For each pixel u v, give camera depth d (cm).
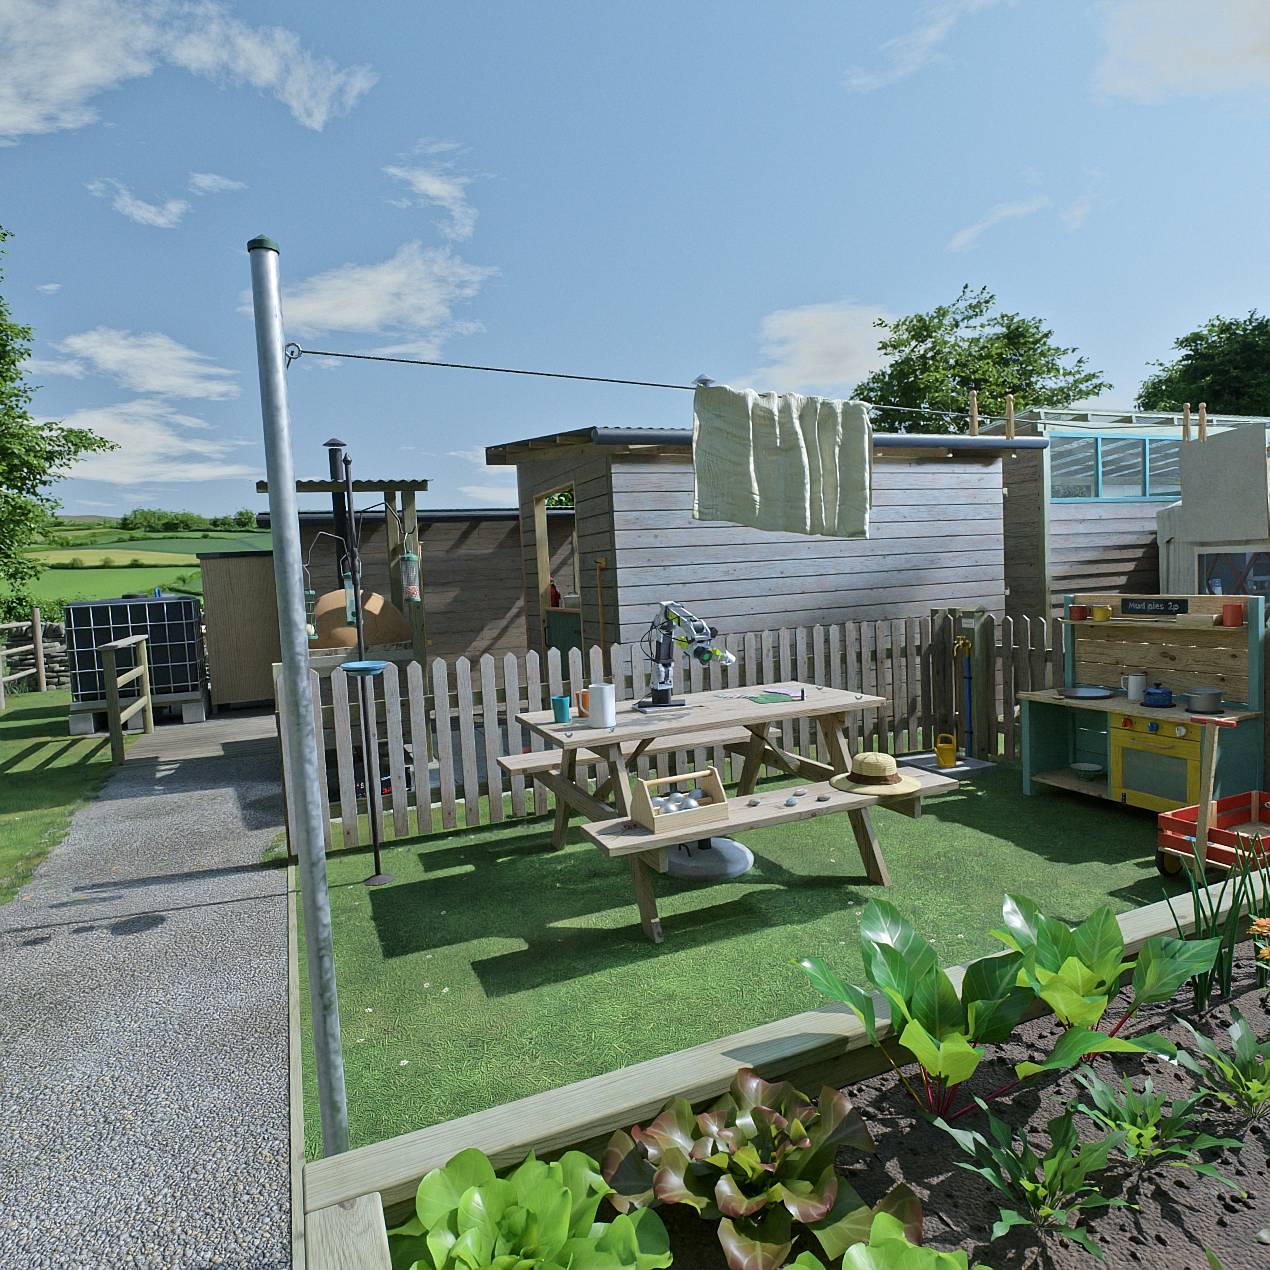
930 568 637.3
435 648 933.8
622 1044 229.9
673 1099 98.4
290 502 137.0
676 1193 84.1
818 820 420.5
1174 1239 83.1
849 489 183.5
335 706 395.2
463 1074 219.5
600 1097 98.8
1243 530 502.0
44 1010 265.0
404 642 598.1
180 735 772.0
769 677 491.1
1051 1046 117.4
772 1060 104.8
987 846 370.2
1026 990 104.8
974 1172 94.1
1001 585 664.3
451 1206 83.3
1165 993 113.1
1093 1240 83.8
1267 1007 123.1
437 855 396.8
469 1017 248.1
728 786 494.9
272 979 279.3
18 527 1364.3
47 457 1517.4
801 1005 245.3
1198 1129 99.1
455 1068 222.4
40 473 1566.1
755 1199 83.4
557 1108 97.2
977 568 653.4
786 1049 106.7
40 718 923.8
